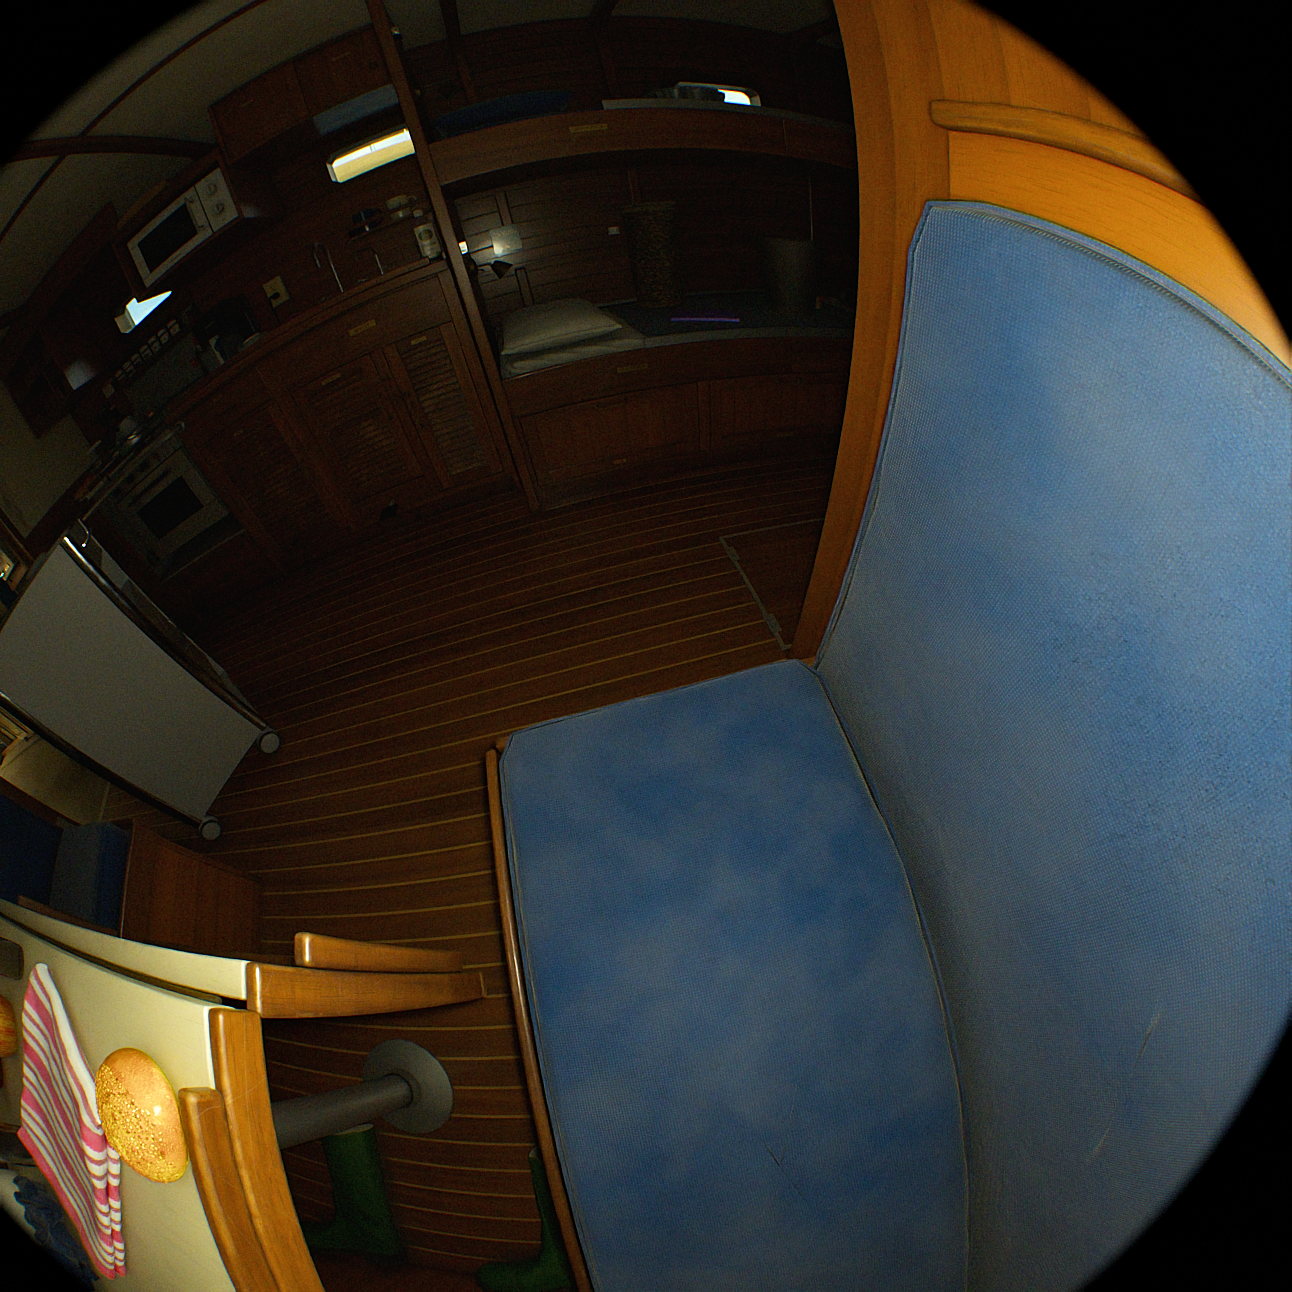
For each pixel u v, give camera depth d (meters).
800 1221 0.156
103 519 1.057
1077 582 0.129
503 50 0.413
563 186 0.998
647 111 0.463
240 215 0.568
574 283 1.368
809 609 0.633
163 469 1.068
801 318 1.101
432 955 0.324
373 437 1.287
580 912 0.360
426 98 0.553
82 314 0.590
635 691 1.034
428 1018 0.701
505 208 1.033
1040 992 0.148
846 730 0.406
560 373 1.109
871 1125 0.200
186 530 1.309
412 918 0.825
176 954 0.156
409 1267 0.317
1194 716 0.062
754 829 0.372
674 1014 0.299
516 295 1.376
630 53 0.460
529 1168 0.502
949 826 0.274
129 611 0.639
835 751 0.395
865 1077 0.229
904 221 0.162
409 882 0.870
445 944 0.786
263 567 1.555
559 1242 0.353
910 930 0.286
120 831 0.552
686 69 0.517
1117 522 0.093
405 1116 0.568
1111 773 0.117
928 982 0.255
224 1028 0.115
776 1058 0.260
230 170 0.414
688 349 1.086
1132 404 0.059
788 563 1.170
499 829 0.473
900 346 0.188
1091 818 0.130
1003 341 0.114
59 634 0.490
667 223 0.981
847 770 0.383
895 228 0.176
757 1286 0.114
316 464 1.289
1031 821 0.183
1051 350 0.089
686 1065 0.272
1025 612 0.173
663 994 0.310
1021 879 0.189
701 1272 0.139
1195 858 0.053
